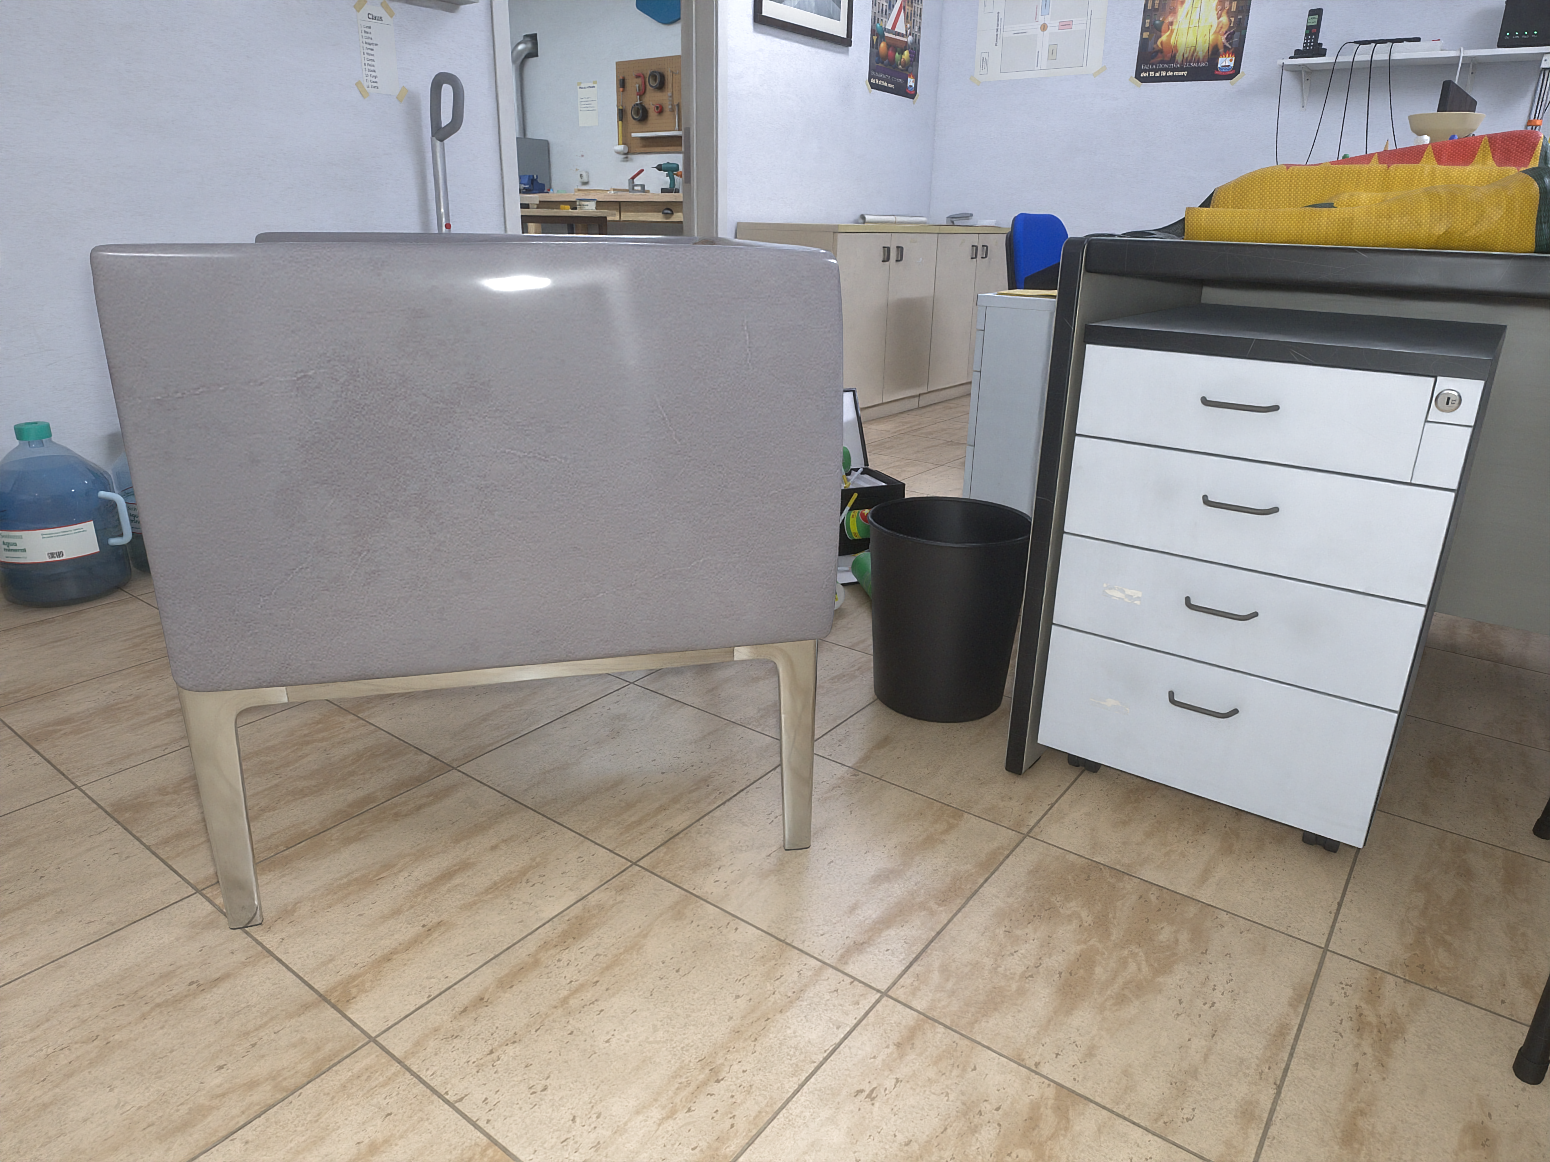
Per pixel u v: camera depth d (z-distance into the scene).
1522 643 1.933
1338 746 1.159
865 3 4.019
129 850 1.220
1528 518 1.426
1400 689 1.103
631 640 1.082
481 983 1.024
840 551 2.332
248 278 0.870
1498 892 1.194
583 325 0.955
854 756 1.478
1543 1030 0.912
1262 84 3.822
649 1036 0.963
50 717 1.533
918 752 1.493
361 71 2.441
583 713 1.588
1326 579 1.119
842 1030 0.975
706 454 1.027
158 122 2.111
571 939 1.091
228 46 2.187
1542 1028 0.913
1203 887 1.197
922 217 4.646
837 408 1.051
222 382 0.890
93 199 2.048
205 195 2.220
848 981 1.039
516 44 7.576
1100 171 4.272
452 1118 0.868
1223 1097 0.905
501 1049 0.943
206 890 1.152
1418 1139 0.862
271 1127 0.853
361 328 0.905
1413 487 1.043
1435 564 1.050
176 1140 0.837
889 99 4.308
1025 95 4.374
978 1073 0.928
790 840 1.248
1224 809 1.360
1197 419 1.158
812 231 3.493
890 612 1.552
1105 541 1.269
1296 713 1.178
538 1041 0.953
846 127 4.103
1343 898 1.180
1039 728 1.396
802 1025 0.980
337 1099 0.883
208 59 2.161
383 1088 0.896
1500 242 1.043
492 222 2.845
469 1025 0.970
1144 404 1.190
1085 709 1.345
